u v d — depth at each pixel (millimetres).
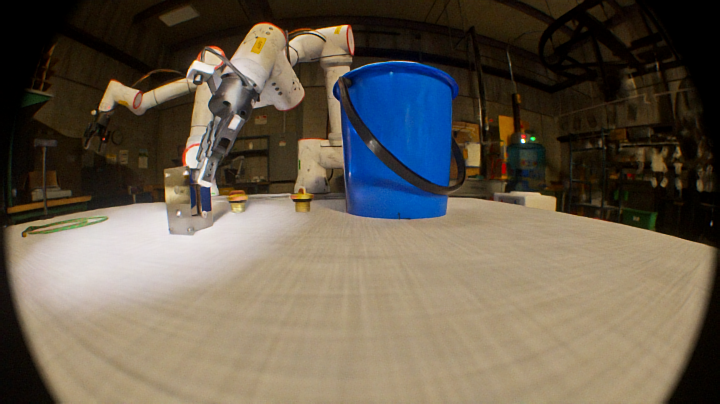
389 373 64
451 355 70
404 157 366
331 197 874
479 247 206
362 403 52
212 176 279
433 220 370
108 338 51
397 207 383
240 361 64
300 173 872
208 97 718
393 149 365
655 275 80
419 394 54
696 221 1015
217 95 276
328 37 607
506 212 473
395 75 339
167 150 4065
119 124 2733
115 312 70
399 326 91
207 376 54
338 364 68
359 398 54
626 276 95
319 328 90
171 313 84
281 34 330
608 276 104
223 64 720
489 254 183
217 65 695
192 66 235
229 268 152
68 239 169
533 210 517
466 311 98
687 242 112
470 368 62
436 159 380
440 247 211
